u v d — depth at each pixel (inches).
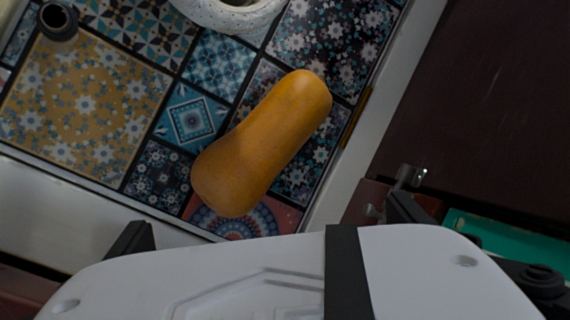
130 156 14.97
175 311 3.65
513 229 11.51
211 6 11.52
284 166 15.10
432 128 15.27
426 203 13.98
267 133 14.38
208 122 15.67
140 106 14.91
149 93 14.96
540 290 4.92
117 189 14.96
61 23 11.88
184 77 15.26
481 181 12.54
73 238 14.67
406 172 14.74
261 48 16.04
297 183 16.97
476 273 3.84
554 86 11.86
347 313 3.03
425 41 18.06
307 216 17.62
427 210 13.81
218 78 15.62
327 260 3.95
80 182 14.71
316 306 3.49
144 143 15.11
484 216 12.85
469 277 3.78
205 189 13.98
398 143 16.52
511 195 11.53
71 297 4.15
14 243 14.14
